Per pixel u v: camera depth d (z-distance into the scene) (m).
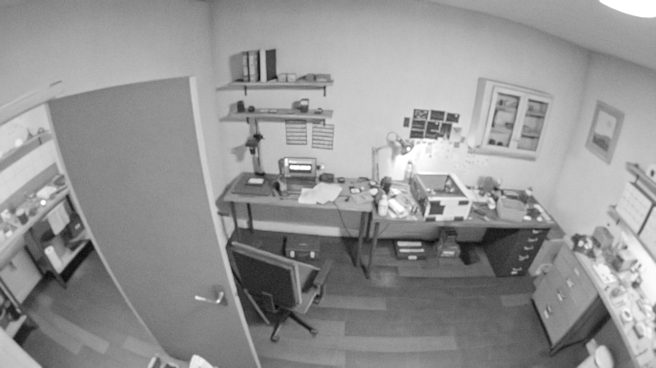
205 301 1.314
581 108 2.092
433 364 1.825
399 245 2.967
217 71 2.430
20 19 0.527
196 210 1.017
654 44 0.538
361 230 2.543
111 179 0.979
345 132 2.619
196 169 0.927
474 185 2.735
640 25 0.475
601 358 1.149
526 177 2.607
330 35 2.193
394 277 2.662
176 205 1.013
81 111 0.832
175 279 1.249
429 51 2.157
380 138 2.610
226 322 1.397
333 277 2.674
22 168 1.970
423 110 2.425
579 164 2.179
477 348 1.891
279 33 2.219
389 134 2.581
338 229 3.173
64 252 2.341
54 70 0.804
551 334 1.708
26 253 2.006
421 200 2.305
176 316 1.438
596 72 1.762
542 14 1.196
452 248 2.840
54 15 0.701
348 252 2.982
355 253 2.968
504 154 2.521
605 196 1.762
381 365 1.860
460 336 2.019
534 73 2.067
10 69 0.561
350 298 2.451
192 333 1.523
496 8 1.513
